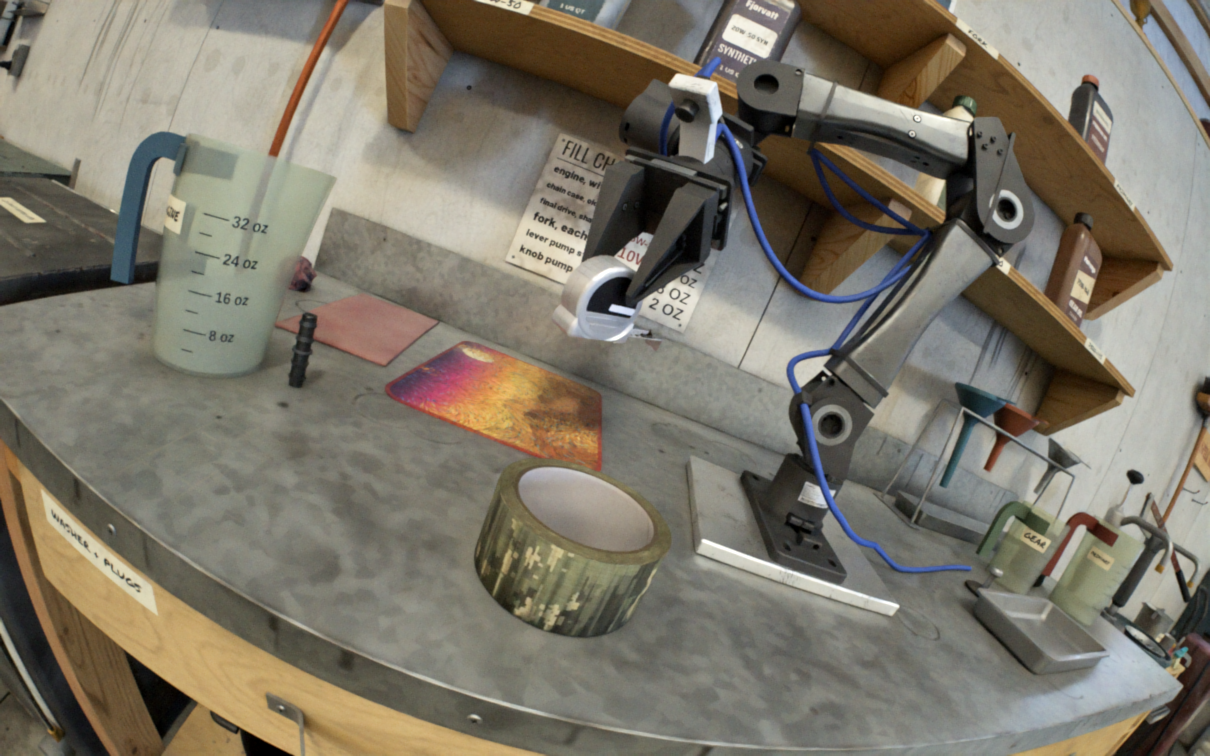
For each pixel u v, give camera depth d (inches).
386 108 23.92
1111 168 28.93
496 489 9.12
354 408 12.98
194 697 6.77
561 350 28.57
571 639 8.41
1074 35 25.41
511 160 25.70
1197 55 31.25
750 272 28.69
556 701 6.78
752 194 27.50
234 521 6.64
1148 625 38.15
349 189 24.92
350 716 6.99
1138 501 40.03
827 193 18.09
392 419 13.55
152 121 20.79
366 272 26.14
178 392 8.65
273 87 22.24
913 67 22.03
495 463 14.05
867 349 15.38
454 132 24.87
